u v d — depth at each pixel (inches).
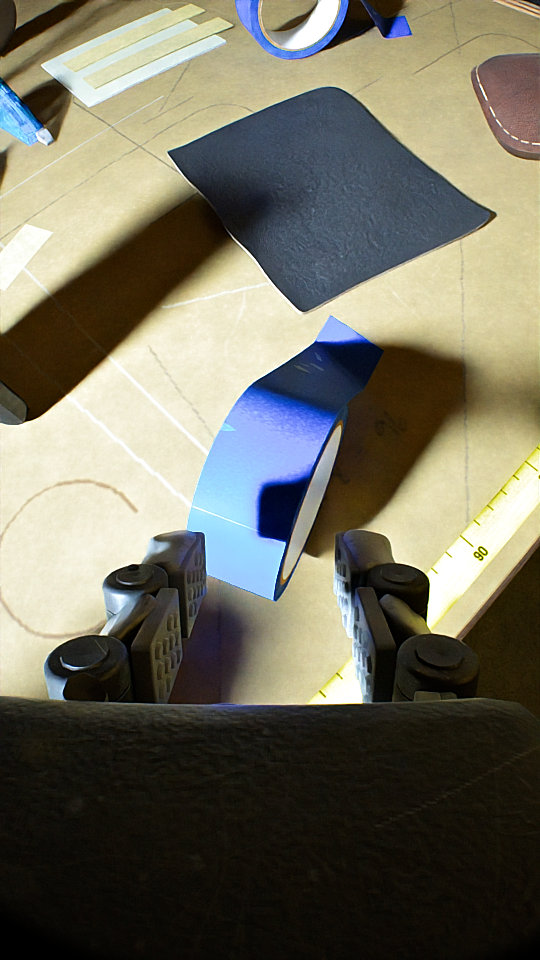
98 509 9.01
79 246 11.54
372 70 13.96
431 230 11.18
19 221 12.00
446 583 8.29
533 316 10.31
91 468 9.32
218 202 11.69
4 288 11.12
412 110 13.12
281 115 13.01
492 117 11.99
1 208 12.24
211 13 15.79
